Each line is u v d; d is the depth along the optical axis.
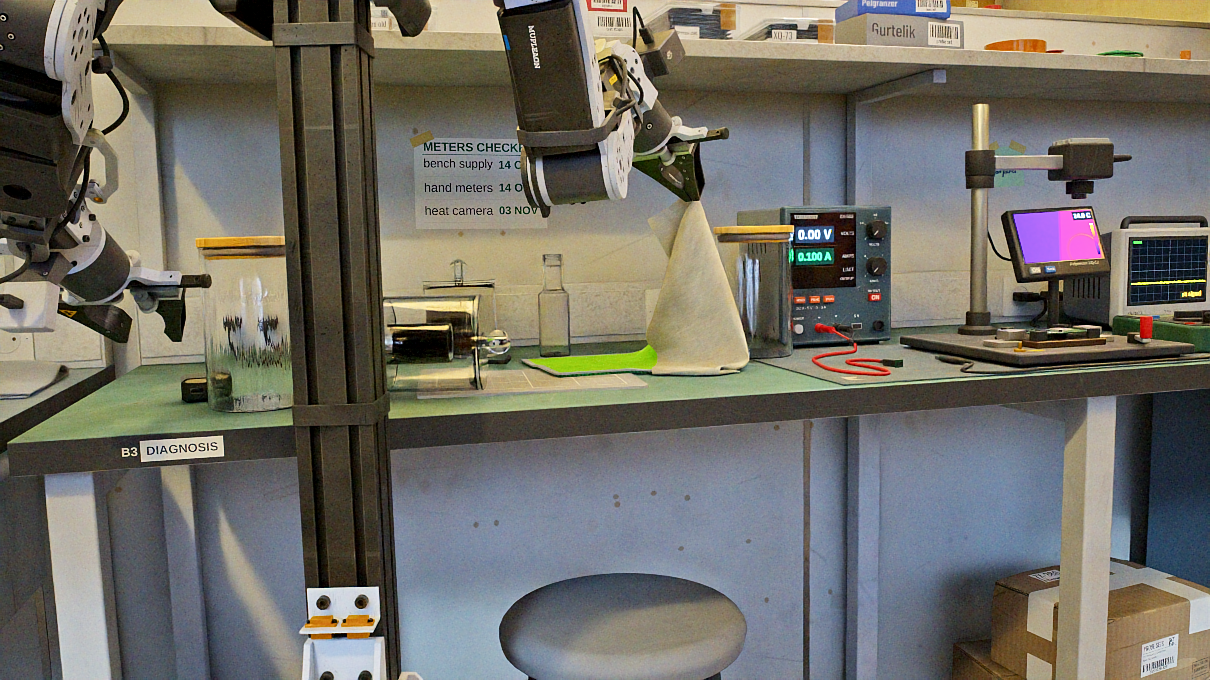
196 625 1.379
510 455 1.538
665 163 1.094
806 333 1.359
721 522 1.642
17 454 0.810
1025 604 1.470
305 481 0.761
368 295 0.754
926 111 1.666
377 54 1.196
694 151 1.089
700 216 1.162
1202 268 1.520
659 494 1.609
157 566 1.419
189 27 1.103
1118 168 1.779
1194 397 1.656
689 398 0.960
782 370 1.145
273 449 0.864
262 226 1.411
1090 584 1.132
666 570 1.625
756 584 1.670
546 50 0.775
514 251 1.509
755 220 1.426
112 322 0.896
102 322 0.886
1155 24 1.767
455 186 1.476
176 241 1.383
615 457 1.583
